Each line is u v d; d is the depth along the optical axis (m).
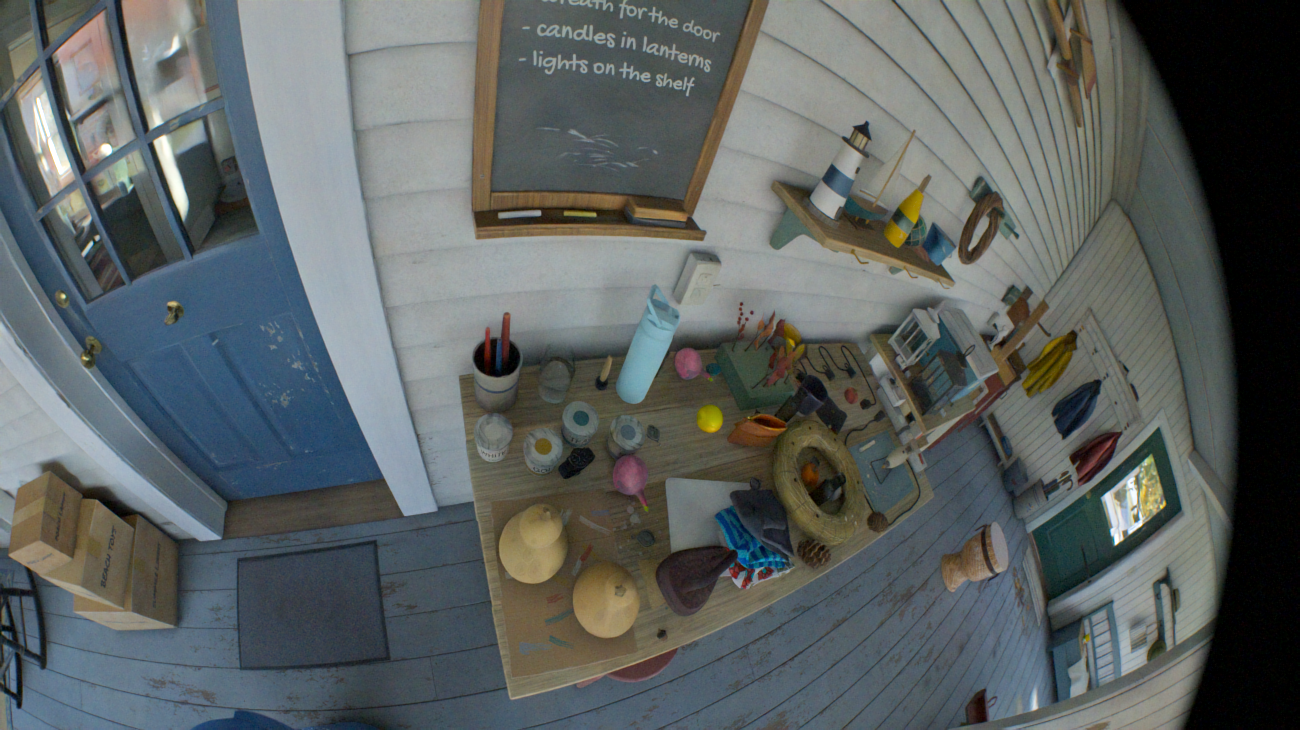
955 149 0.554
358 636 1.199
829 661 1.358
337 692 1.091
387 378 0.837
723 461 0.866
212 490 1.207
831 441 0.889
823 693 1.283
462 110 0.454
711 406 0.866
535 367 0.915
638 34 0.392
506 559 0.624
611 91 0.463
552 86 0.443
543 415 0.855
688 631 0.670
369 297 0.653
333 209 0.497
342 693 1.094
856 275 0.965
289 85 0.324
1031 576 1.716
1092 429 1.167
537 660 0.612
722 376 0.998
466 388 0.860
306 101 0.352
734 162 0.617
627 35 0.392
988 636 1.427
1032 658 1.304
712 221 0.727
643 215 0.605
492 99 0.434
